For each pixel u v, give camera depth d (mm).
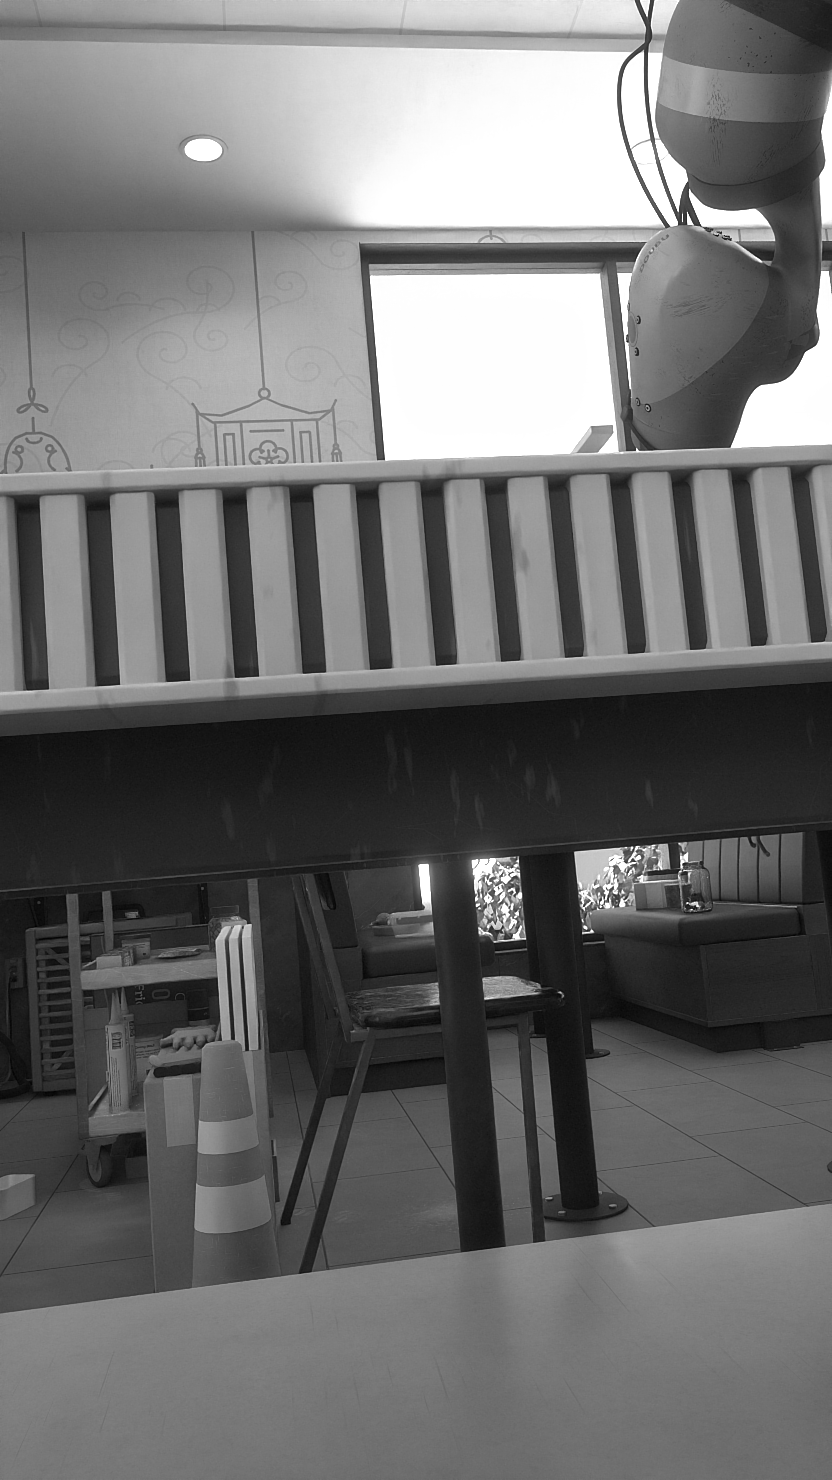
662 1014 4522
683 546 236
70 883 250
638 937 4468
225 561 221
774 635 234
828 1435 931
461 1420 1008
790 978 4043
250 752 256
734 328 1020
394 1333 1210
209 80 4276
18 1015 4753
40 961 4314
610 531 231
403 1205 2509
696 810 268
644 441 1115
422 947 3883
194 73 4232
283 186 4970
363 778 259
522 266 5589
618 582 230
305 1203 2588
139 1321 1304
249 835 254
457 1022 1654
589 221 5451
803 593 235
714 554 233
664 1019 4503
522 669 224
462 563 226
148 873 251
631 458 232
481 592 226
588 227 5502
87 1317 1330
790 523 236
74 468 5055
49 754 251
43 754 251
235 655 221
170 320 5190
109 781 252
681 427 1089
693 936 4012
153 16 4008
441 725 263
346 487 225
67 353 5109
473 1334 1190
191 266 5233
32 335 5097
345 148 4745
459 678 222
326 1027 3806
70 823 250
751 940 4050
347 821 257
